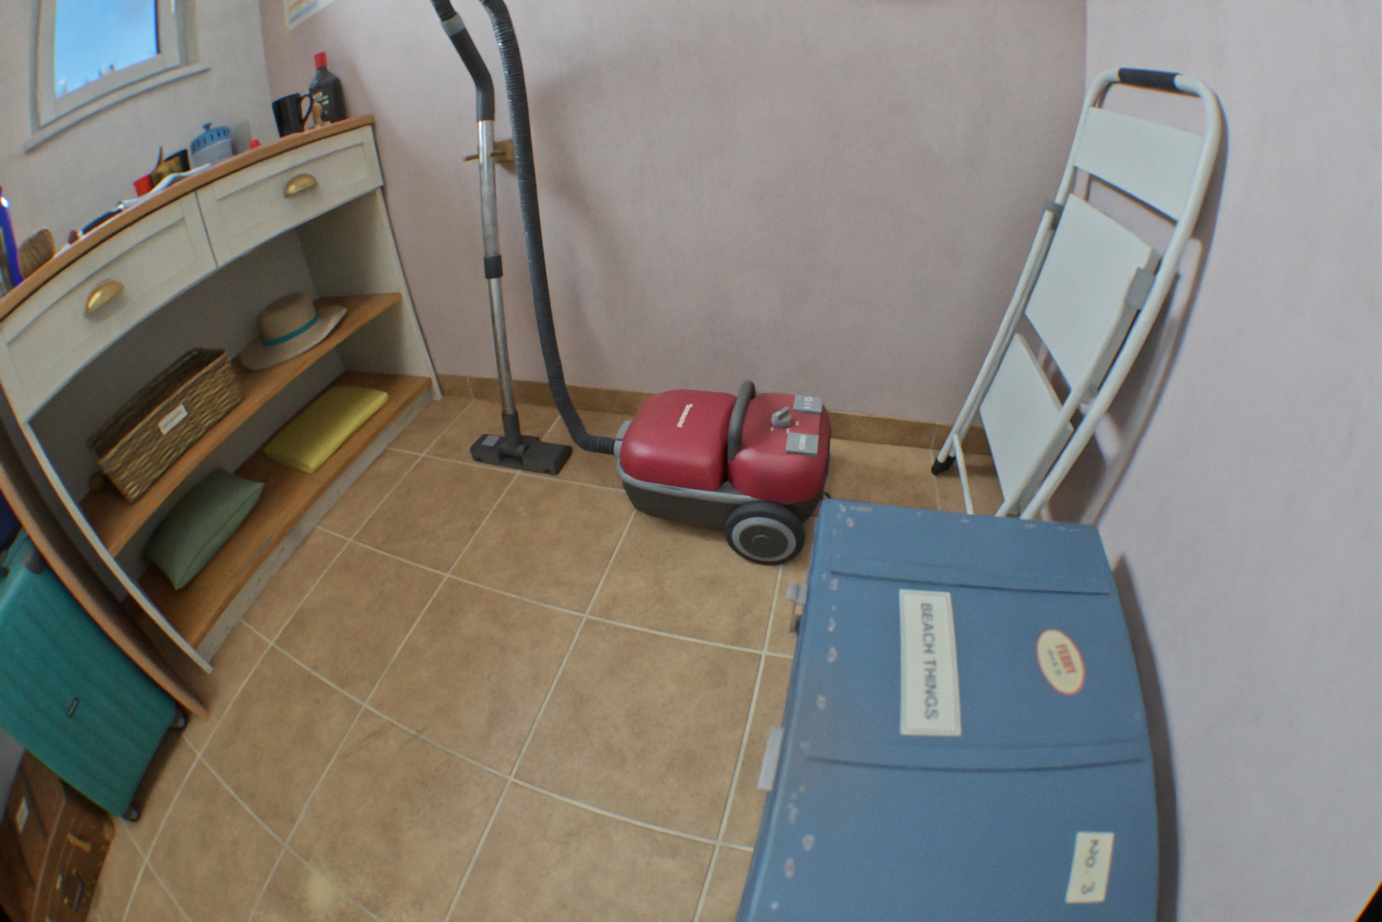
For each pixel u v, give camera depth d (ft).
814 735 1.347
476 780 2.143
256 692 2.386
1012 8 1.970
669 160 3.226
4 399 1.295
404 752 2.230
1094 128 1.937
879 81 2.549
